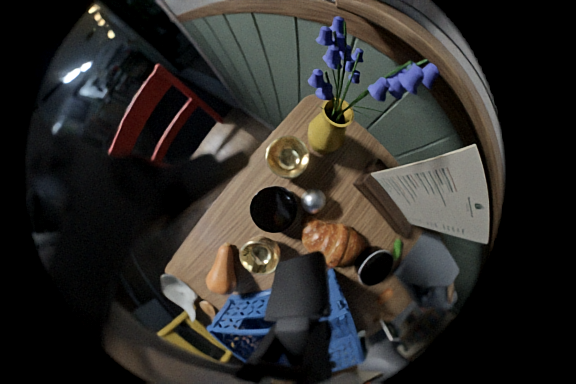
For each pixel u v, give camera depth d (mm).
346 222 221
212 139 648
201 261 276
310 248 201
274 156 234
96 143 1956
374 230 203
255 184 268
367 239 204
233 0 131
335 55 66
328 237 189
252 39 255
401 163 243
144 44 821
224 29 252
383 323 105
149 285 1261
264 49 277
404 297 131
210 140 651
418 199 105
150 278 1256
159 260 1216
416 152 173
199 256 279
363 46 112
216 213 280
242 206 269
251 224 260
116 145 292
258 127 1093
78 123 1298
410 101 118
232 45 324
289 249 238
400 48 65
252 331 114
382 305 152
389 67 107
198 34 326
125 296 1196
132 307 1097
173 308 1114
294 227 242
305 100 265
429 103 84
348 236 180
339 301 119
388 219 179
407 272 128
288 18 143
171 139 498
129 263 1441
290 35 185
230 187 279
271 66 335
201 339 884
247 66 413
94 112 2213
